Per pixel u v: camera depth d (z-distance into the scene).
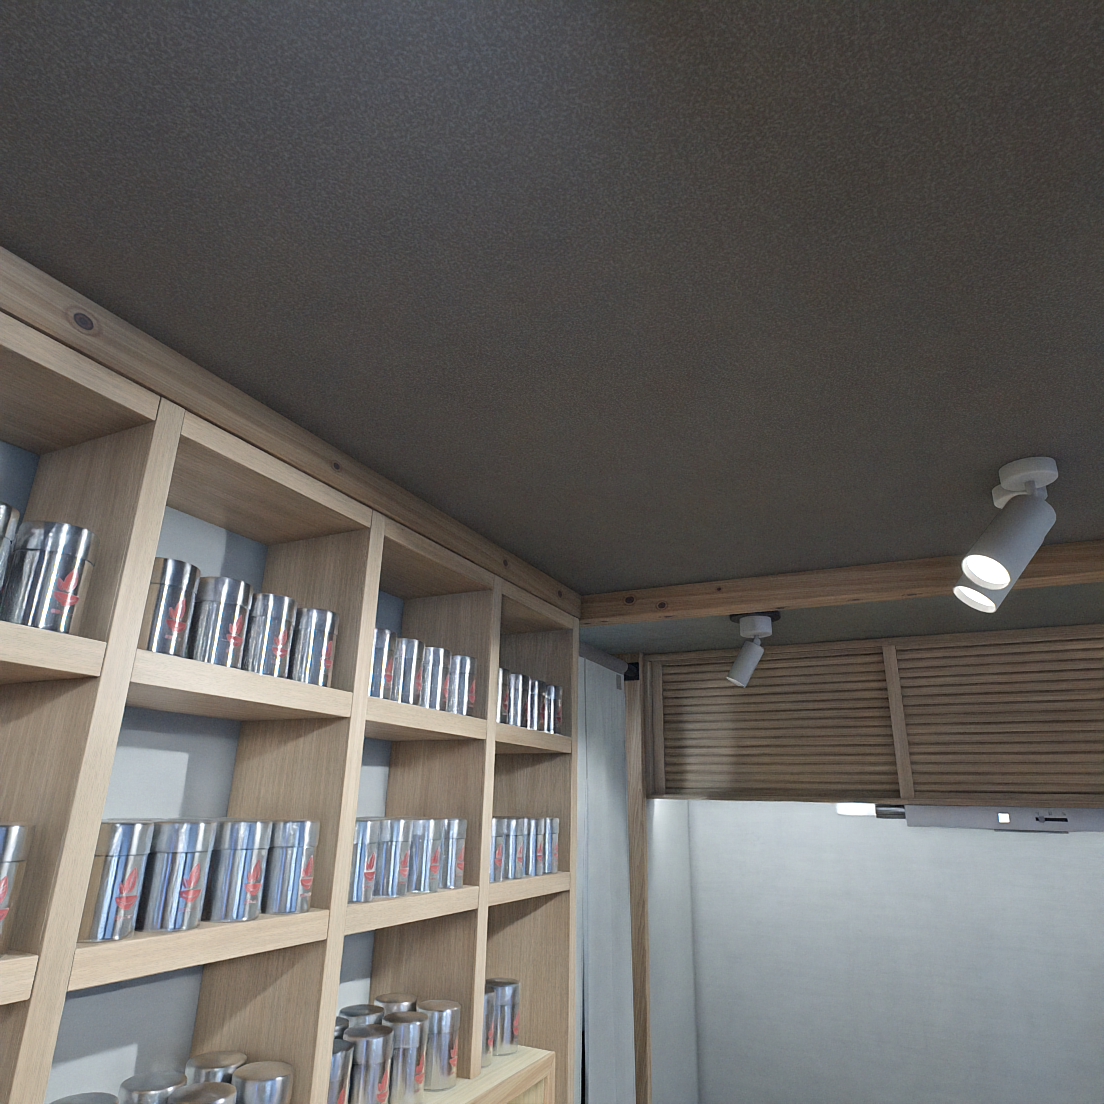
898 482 1.099
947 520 1.237
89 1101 0.756
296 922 0.877
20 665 0.655
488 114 0.527
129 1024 0.893
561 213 0.614
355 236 0.644
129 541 0.749
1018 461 1.019
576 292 0.708
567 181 0.582
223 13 0.463
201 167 0.577
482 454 1.042
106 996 0.874
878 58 0.481
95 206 0.618
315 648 0.981
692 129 0.535
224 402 0.869
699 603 1.600
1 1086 0.604
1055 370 0.813
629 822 2.209
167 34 0.477
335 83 0.507
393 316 0.750
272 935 0.844
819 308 0.722
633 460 1.049
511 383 0.864
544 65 0.491
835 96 0.508
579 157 0.560
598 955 1.870
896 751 1.985
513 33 0.471
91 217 0.630
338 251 0.662
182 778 0.997
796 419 0.928
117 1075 0.874
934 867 2.245
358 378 0.862
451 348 0.800
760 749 2.172
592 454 1.034
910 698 2.014
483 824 1.256
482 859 1.240
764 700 2.211
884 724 2.049
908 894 2.254
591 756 2.003
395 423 0.962
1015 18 0.455
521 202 0.604
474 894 1.208
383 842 1.067
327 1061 0.891
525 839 1.423
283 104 0.523
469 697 1.281
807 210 0.605
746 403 0.895
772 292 0.701
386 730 1.182
